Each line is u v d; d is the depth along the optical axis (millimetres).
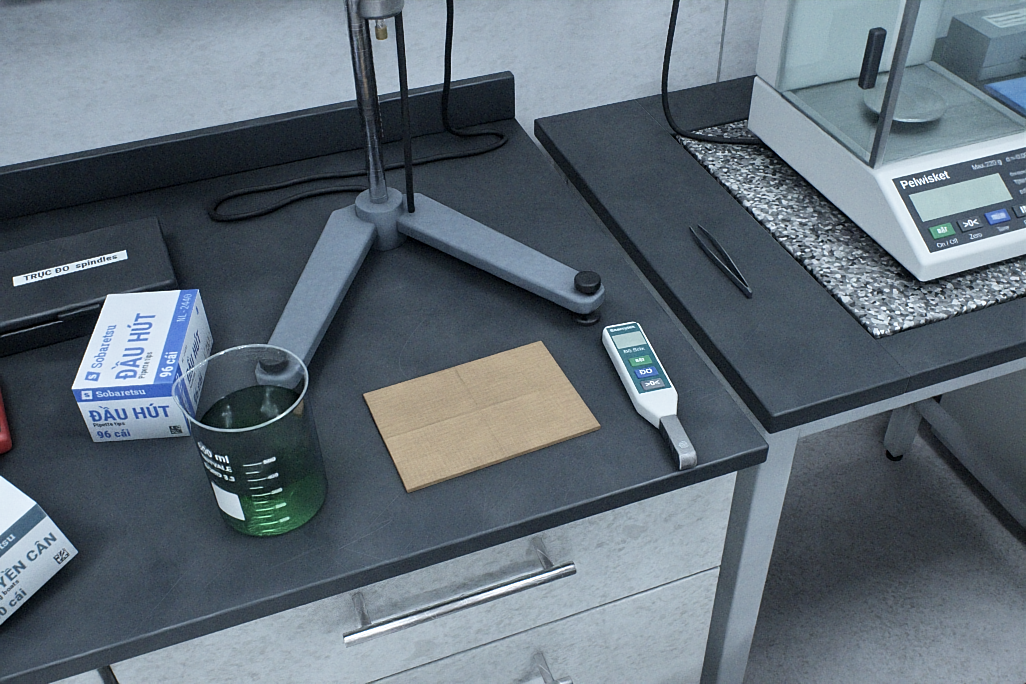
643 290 1037
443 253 1096
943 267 1012
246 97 1200
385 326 1004
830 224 1116
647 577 984
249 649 839
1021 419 1800
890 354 953
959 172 1049
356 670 910
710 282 1044
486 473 852
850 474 2024
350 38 964
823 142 1109
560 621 978
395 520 816
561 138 1278
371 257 1093
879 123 1012
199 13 1122
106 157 1164
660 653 1085
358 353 974
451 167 1232
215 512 828
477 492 837
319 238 1062
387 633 817
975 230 1023
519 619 951
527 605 941
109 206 1185
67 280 1009
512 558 889
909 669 1694
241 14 1139
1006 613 1771
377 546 797
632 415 900
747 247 1089
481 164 1235
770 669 1701
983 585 1816
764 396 914
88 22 1088
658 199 1165
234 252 1107
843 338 972
